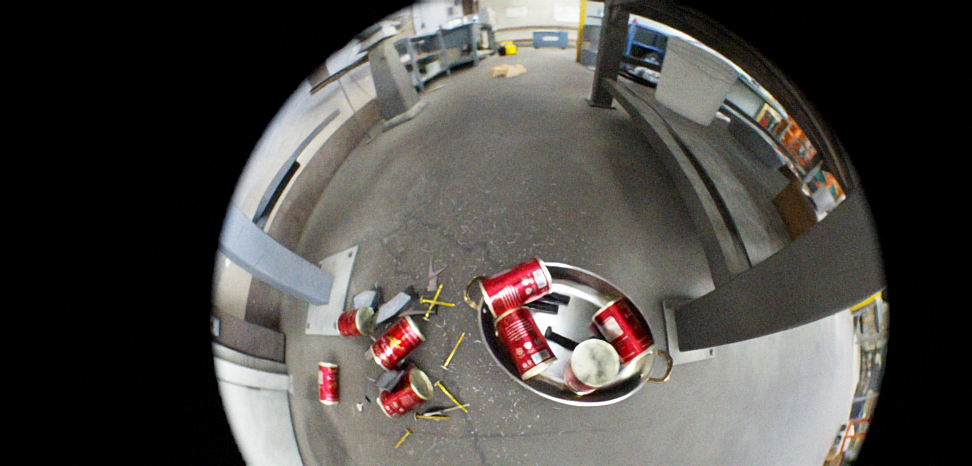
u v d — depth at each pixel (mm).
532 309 447
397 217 514
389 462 346
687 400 403
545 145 590
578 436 388
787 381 399
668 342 425
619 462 371
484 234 492
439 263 473
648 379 368
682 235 508
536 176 545
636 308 405
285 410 279
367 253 484
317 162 445
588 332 438
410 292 436
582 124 643
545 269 356
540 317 443
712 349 418
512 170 552
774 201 331
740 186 334
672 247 496
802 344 432
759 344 434
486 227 497
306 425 323
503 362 384
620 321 367
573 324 441
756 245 284
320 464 287
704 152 358
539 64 1102
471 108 711
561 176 546
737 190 326
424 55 578
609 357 315
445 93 861
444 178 550
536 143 593
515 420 394
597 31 569
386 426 372
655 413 398
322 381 320
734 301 246
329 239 509
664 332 441
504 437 384
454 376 412
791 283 130
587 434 389
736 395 401
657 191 547
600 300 450
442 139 624
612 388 400
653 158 597
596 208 517
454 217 506
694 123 424
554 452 378
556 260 476
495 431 387
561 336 414
